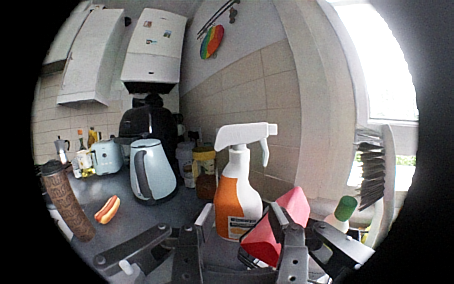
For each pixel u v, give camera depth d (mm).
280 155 262
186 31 819
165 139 487
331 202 138
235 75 362
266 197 296
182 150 463
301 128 206
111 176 357
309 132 191
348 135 131
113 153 393
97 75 299
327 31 112
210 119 514
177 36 584
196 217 71
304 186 196
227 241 161
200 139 601
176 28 563
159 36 500
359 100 118
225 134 159
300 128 217
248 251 78
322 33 124
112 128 583
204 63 542
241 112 360
